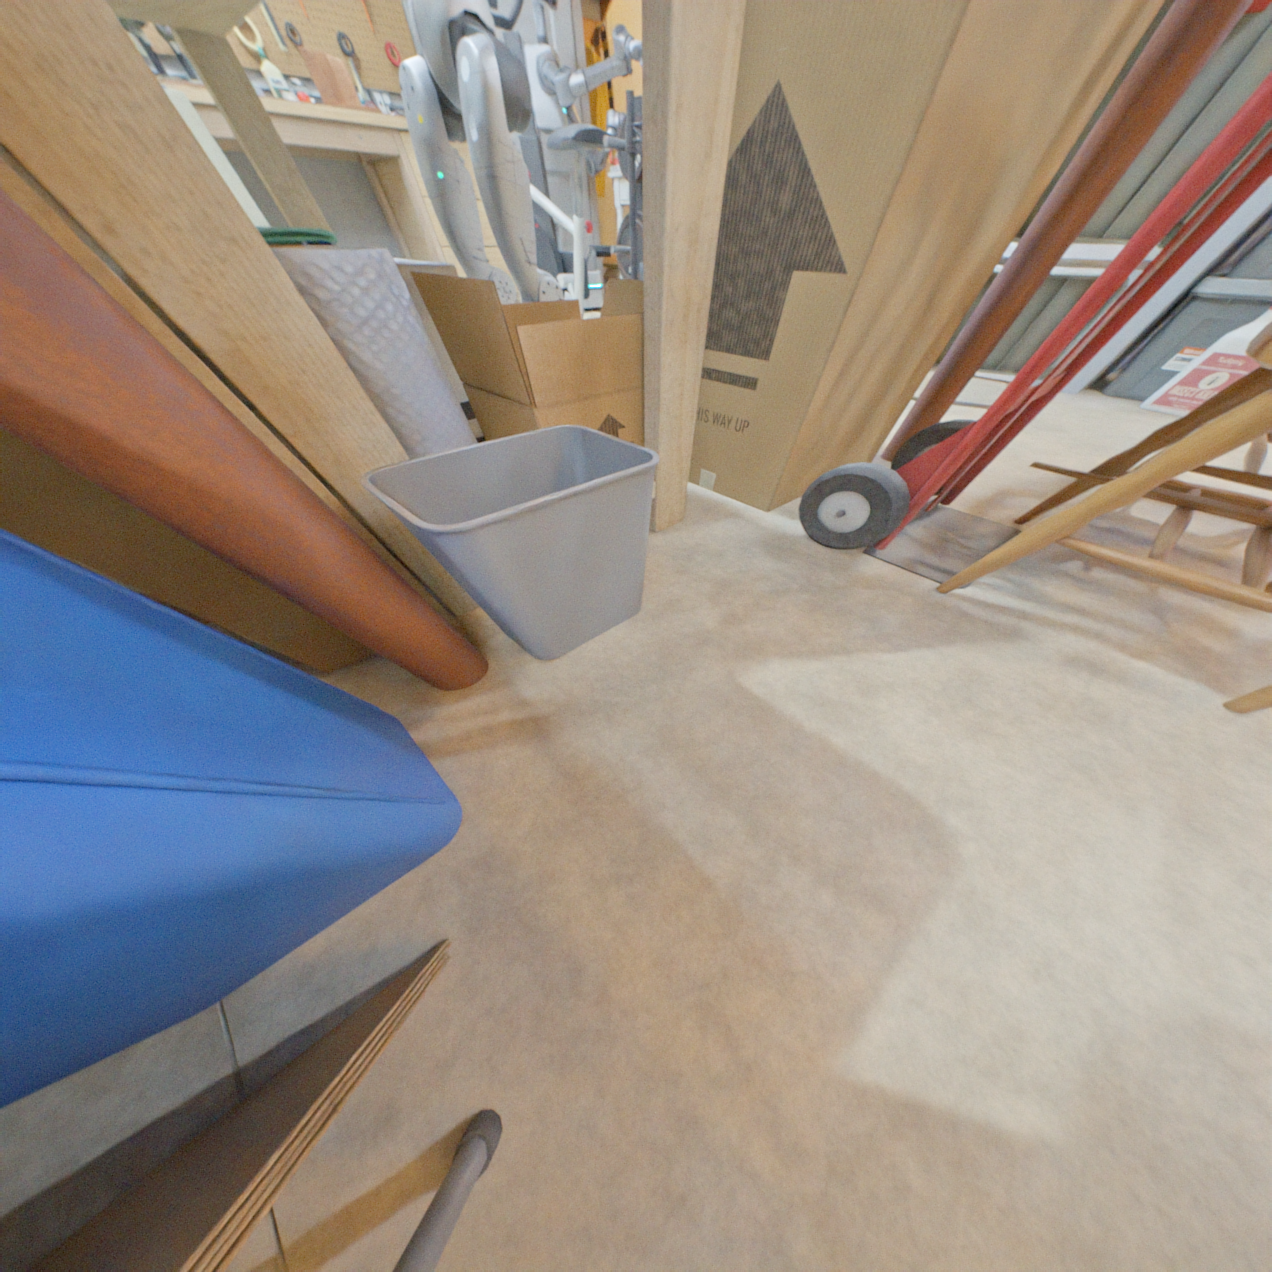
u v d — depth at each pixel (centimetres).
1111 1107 26.7
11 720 11.9
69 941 13.0
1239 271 116.7
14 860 10.5
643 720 47.4
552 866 36.4
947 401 87.5
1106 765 44.1
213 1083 26.9
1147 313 128.2
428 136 73.7
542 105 210.3
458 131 75.7
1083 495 91.2
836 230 45.4
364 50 192.6
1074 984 31.1
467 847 37.4
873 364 64.4
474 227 86.9
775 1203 23.8
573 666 53.2
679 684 51.3
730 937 32.9
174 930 16.9
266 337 26.8
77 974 14.8
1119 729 47.4
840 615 61.1
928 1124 26.0
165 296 23.1
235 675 24.7
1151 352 136.1
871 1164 24.9
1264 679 53.2
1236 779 43.1
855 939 32.9
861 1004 30.1
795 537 76.9
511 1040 28.5
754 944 32.6
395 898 34.5
